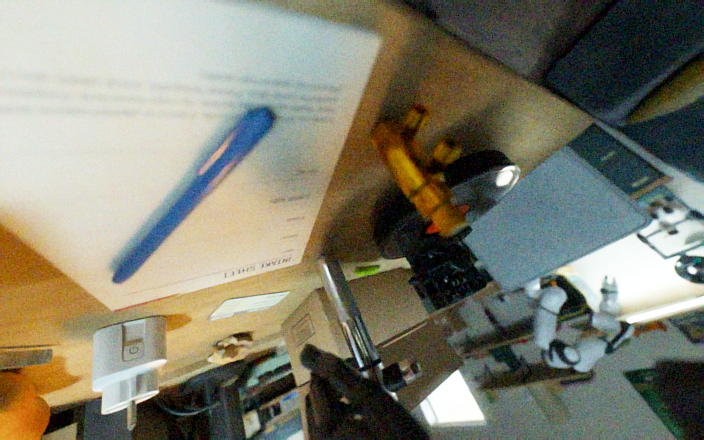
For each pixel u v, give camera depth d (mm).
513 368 2332
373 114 147
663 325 1650
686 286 1601
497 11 993
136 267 144
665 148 1490
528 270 805
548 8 1088
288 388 3454
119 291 170
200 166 112
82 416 431
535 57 1313
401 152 140
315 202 183
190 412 442
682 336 1630
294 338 447
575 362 1305
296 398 3485
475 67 151
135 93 84
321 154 145
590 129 1539
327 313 375
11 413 187
